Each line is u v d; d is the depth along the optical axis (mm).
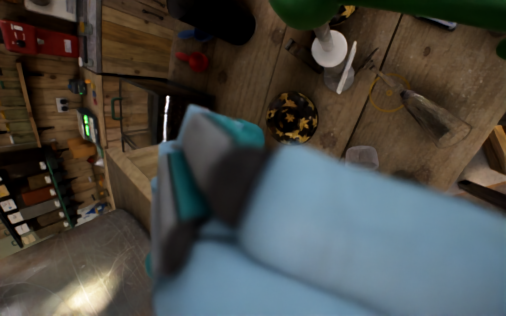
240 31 374
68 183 1416
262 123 462
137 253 206
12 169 1007
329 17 82
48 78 1157
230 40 398
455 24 220
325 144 392
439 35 240
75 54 1150
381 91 309
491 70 215
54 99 1244
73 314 132
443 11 53
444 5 52
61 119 1343
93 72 1127
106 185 1556
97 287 157
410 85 281
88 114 1239
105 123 1270
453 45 233
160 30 1334
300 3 72
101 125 1241
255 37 415
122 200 278
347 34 314
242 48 441
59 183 1333
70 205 1476
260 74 433
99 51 1028
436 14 56
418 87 275
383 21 277
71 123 1427
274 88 423
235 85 478
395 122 308
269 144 466
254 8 397
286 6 75
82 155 1382
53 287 136
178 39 556
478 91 229
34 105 1140
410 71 275
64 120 1367
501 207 521
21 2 865
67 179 1550
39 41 907
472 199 834
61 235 194
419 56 262
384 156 331
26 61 1005
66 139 1435
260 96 448
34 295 124
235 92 484
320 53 175
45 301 126
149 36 1281
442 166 279
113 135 1367
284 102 340
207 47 498
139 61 1307
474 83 230
